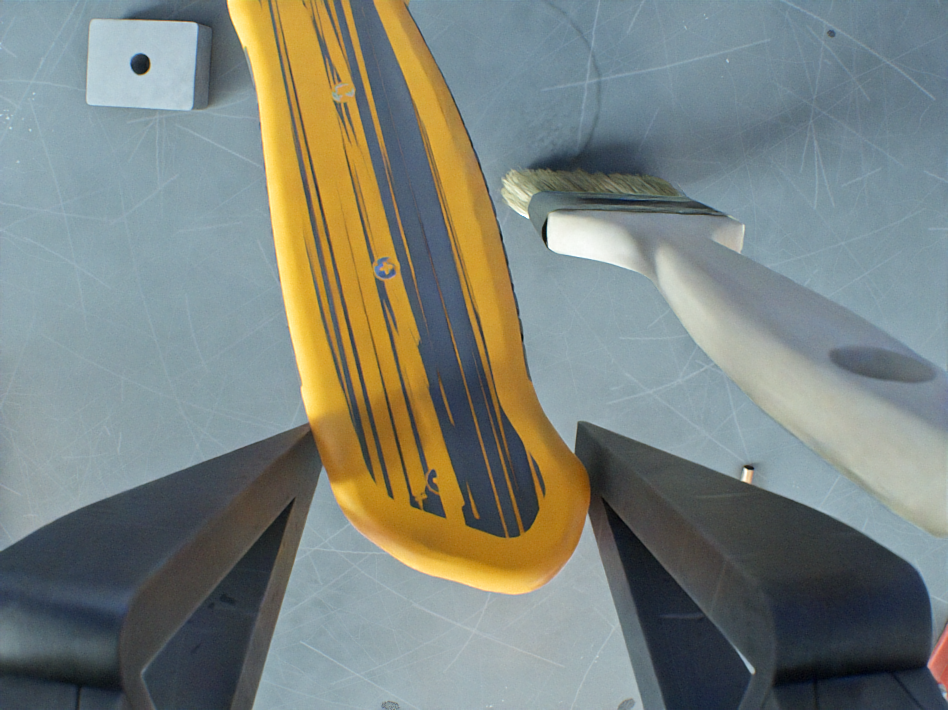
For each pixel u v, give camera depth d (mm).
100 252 274
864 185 272
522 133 264
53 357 288
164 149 262
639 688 111
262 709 350
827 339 82
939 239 279
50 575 71
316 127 141
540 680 346
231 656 104
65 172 264
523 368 130
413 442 125
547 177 249
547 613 333
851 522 322
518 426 126
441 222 135
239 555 101
